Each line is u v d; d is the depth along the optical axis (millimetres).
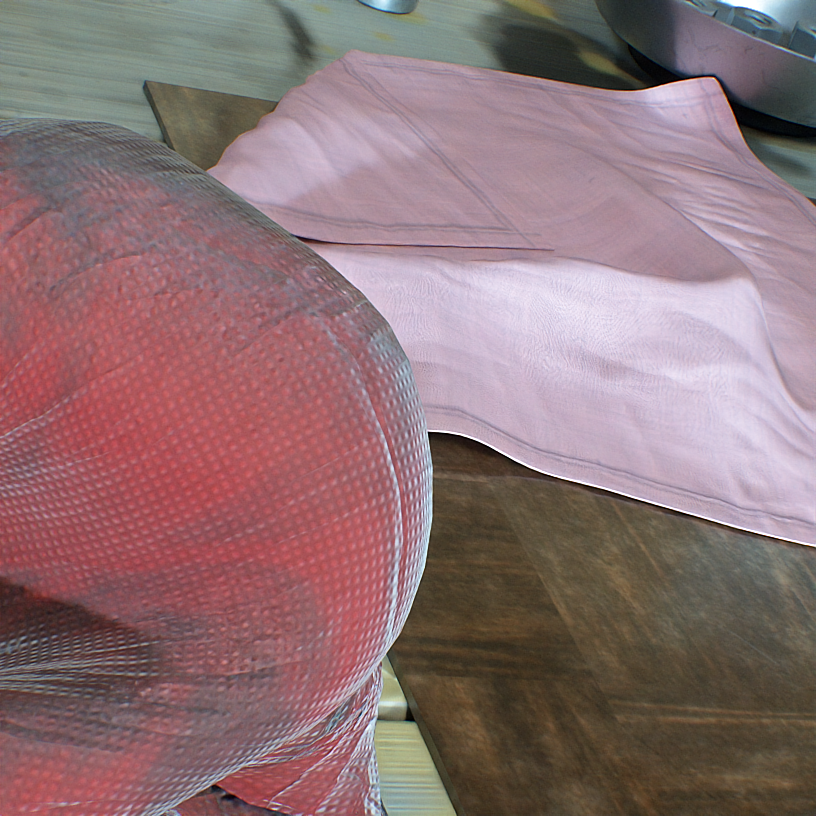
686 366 478
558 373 472
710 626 403
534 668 371
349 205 511
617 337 484
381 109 577
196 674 272
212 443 269
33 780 254
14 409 263
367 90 590
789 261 586
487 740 348
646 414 468
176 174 290
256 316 276
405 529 283
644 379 477
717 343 482
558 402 462
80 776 257
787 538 442
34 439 267
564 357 477
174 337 267
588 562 409
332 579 276
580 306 487
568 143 611
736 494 452
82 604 283
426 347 452
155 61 567
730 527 441
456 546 398
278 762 304
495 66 658
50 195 267
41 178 268
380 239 503
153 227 275
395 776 336
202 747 266
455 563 393
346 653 279
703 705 378
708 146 657
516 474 430
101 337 262
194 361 268
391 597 283
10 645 283
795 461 472
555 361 475
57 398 262
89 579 281
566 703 365
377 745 341
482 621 379
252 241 288
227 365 270
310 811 310
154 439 266
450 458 426
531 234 536
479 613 381
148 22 592
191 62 575
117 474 268
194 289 273
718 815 351
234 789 307
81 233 266
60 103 522
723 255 520
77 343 261
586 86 671
